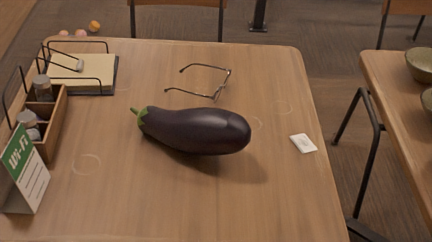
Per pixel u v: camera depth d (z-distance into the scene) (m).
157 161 1.072
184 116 1.036
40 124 1.064
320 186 1.046
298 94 1.299
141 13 3.160
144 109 1.105
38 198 0.958
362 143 2.312
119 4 3.236
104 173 1.035
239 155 1.103
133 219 0.946
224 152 1.016
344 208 1.993
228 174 1.056
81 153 1.076
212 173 1.055
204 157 1.091
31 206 0.930
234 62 1.399
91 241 0.901
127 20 3.077
